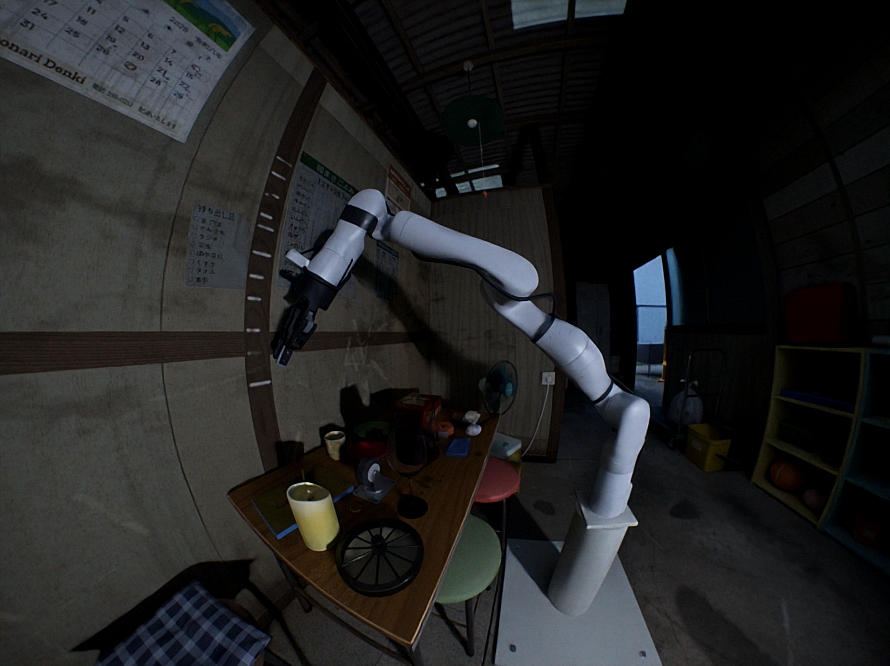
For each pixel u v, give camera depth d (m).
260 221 0.412
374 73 0.718
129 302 0.164
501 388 1.137
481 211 1.419
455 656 0.250
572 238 3.479
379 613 0.150
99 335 0.120
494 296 0.387
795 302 0.401
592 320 3.011
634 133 1.204
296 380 0.558
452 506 0.389
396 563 0.233
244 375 0.399
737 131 0.537
